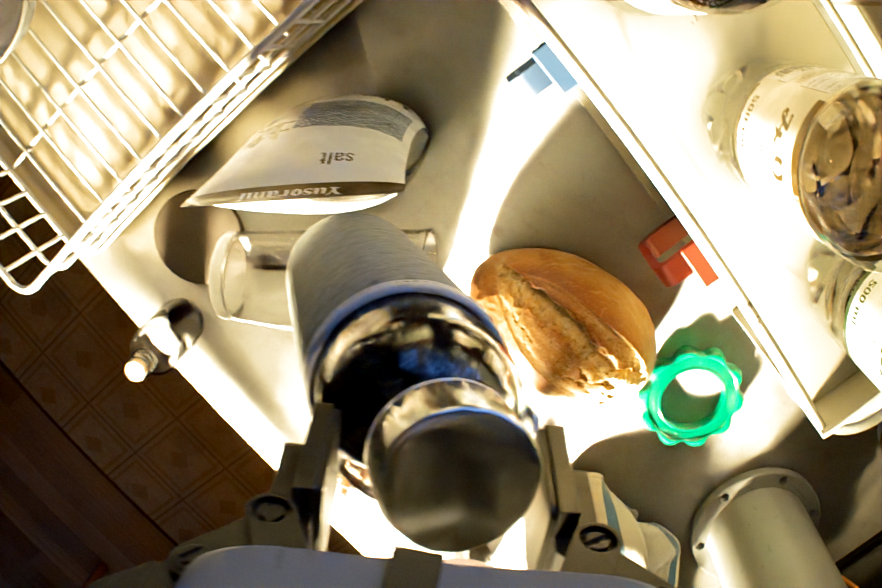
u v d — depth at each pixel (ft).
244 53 1.728
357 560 0.462
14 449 5.403
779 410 1.974
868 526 2.099
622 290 1.718
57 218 1.884
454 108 1.759
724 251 1.272
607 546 0.563
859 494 2.058
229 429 5.161
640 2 0.877
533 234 1.852
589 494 0.646
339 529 2.196
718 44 1.151
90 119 1.802
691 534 2.103
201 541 0.544
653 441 2.028
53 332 5.004
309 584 0.439
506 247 1.868
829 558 1.740
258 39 1.714
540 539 0.614
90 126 1.809
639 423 2.011
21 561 5.846
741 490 2.030
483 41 1.700
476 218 1.847
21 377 5.160
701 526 2.079
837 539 2.120
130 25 1.714
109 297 4.877
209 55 1.733
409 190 1.834
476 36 1.697
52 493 5.520
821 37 1.128
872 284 1.021
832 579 1.632
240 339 2.000
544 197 1.818
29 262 4.830
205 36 1.717
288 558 0.457
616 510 1.999
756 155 0.918
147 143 1.817
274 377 2.032
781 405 1.968
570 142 1.768
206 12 1.696
